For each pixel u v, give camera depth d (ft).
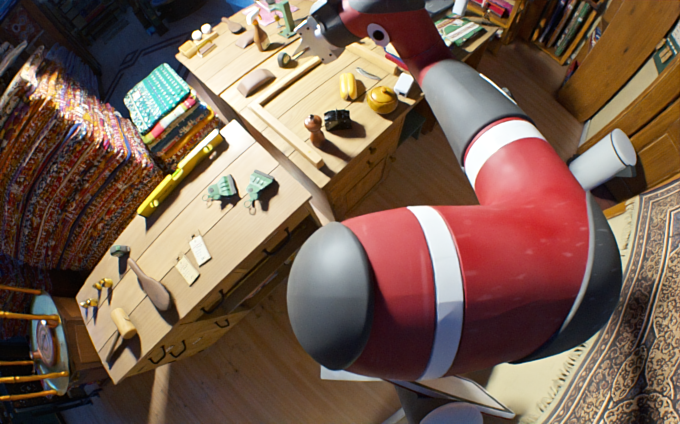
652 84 1.838
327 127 2.805
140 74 8.459
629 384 0.605
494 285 0.279
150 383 4.342
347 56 3.295
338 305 0.296
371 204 5.301
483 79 0.760
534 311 0.262
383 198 5.313
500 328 0.266
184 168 2.664
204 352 4.584
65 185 2.865
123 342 2.147
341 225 0.402
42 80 1.877
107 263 2.522
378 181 4.907
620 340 1.043
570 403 1.055
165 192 2.652
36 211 2.467
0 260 2.561
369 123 2.851
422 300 0.285
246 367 4.413
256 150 2.754
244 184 2.627
